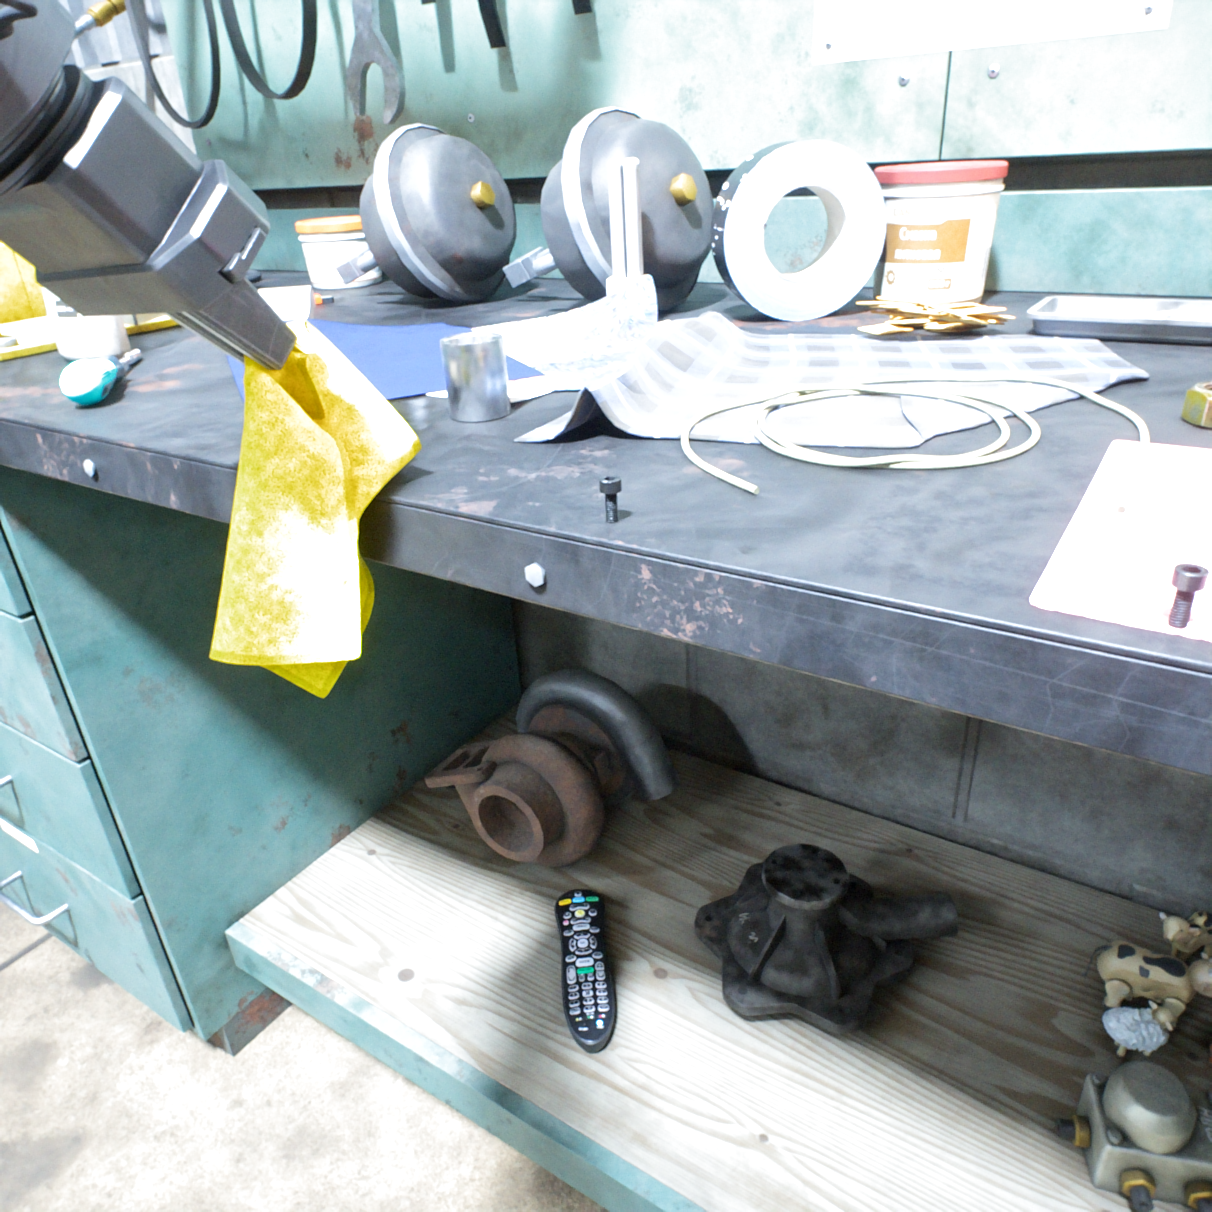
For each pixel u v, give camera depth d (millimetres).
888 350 683
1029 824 1144
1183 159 796
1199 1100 799
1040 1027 942
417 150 942
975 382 578
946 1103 874
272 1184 1031
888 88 860
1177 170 801
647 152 818
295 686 1137
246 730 1088
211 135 1388
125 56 1495
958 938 1050
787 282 801
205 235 335
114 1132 1098
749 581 357
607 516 406
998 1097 877
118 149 322
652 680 1405
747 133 948
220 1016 1147
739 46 917
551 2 1007
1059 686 305
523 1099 903
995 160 876
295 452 432
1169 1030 929
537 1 1015
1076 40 768
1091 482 418
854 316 821
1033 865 1167
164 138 335
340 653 470
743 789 1312
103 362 697
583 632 1445
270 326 416
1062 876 1150
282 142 1313
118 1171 1055
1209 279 799
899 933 985
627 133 813
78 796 973
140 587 937
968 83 823
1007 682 315
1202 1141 768
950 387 571
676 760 1382
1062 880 1121
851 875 1097
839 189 773
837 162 763
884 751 1221
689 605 379
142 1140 1087
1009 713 319
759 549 372
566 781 1096
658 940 1073
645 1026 969
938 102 842
